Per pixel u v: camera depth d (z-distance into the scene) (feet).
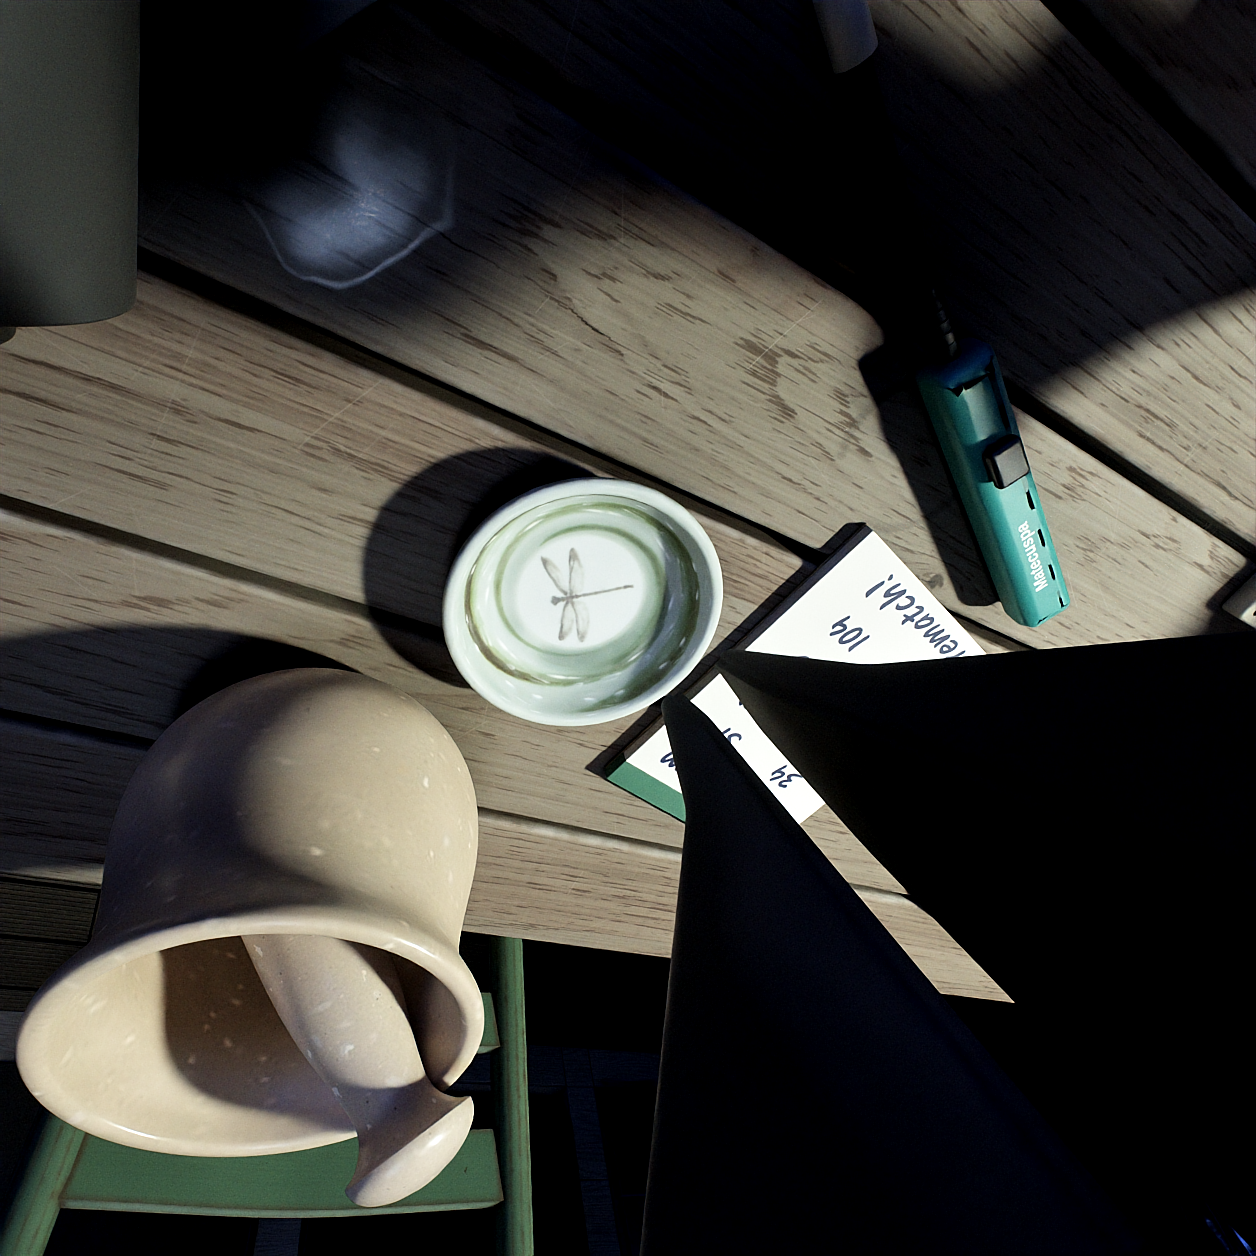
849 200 0.688
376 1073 0.640
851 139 0.660
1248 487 0.987
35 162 0.240
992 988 1.693
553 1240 5.007
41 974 4.518
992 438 0.780
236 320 0.645
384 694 0.770
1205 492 0.977
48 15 0.226
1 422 0.653
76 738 0.850
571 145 0.621
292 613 0.816
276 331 0.659
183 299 0.629
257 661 0.841
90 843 0.936
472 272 0.660
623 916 1.252
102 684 0.818
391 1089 0.638
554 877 1.157
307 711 0.696
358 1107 0.634
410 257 0.644
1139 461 0.928
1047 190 0.718
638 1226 5.297
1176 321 0.826
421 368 0.698
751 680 0.254
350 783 0.658
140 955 0.509
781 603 0.935
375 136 0.591
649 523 0.790
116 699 0.832
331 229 0.621
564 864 1.145
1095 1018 0.175
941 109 0.660
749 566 0.900
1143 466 0.934
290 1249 4.347
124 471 0.696
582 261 0.673
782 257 0.707
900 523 0.908
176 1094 0.672
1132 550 1.011
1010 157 0.695
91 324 0.625
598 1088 6.080
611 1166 5.617
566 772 1.038
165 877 0.575
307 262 0.631
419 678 0.898
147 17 0.436
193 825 0.607
